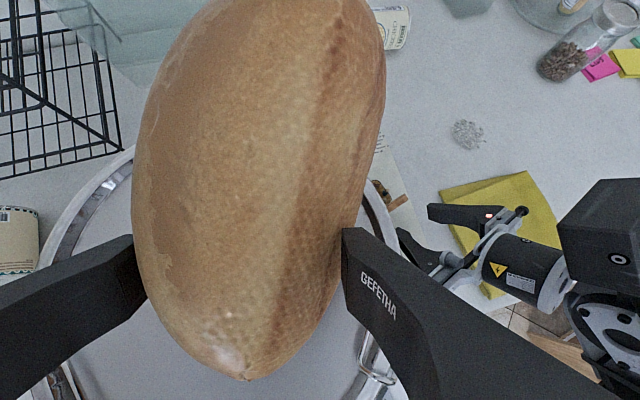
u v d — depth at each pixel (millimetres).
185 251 70
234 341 77
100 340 133
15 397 61
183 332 75
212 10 63
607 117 503
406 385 61
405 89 507
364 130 90
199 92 63
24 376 63
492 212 279
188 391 128
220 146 65
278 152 68
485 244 239
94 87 483
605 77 533
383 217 150
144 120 71
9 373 60
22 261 346
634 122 502
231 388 129
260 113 64
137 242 75
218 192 67
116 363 131
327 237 89
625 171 469
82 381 128
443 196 437
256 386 130
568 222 147
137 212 73
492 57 539
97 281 76
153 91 69
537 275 193
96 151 445
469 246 404
